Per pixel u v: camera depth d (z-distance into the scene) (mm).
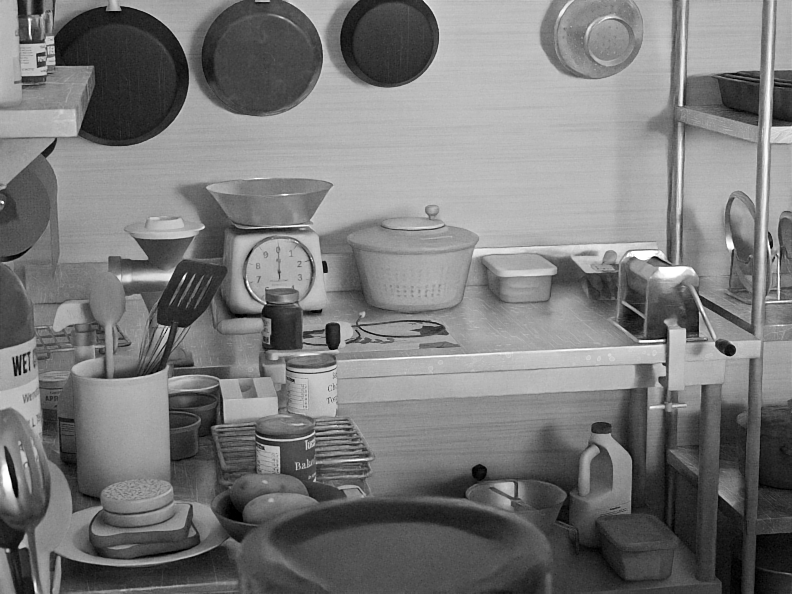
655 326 2793
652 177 3353
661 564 3105
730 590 3351
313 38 3080
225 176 3207
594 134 3314
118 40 2998
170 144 3176
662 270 2774
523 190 3313
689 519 3524
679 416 3471
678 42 3276
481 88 3256
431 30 3102
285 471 1913
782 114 2945
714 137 3358
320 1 3169
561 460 3447
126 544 1775
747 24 3321
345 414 3347
